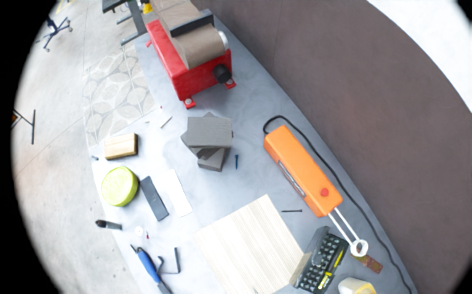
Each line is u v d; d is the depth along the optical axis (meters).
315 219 0.562
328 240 0.523
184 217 0.546
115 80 0.714
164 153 0.613
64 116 1.631
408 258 0.472
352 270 0.504
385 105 0.373
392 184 0.449
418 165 0.351
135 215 0.534
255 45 0.721
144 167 0.591
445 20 0.172
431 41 0.215
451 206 0.290
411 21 0.227
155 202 0.549
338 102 0.504
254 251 0.520
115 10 2.394
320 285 0.466
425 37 0.221
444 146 0.274
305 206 0.576
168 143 0.626
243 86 0.719
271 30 0.586
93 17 2.368
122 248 0.490
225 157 0.619
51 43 2.182
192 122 0.474
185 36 0.486
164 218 0.539
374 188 0.523
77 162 1.461
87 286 1.056
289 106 0.698
